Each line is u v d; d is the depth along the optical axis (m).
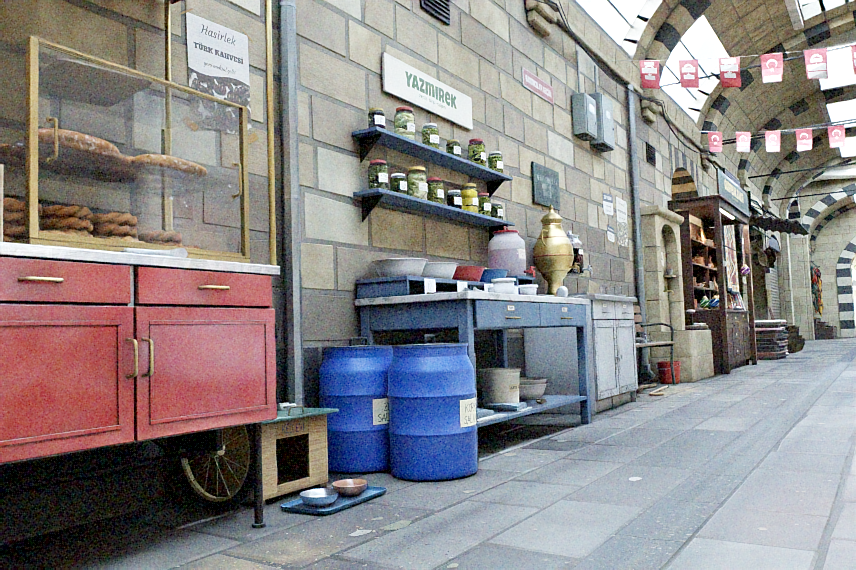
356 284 3.726
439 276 3.927
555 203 6.002
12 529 2.215
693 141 10.624
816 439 3.684
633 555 1.916
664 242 8.750
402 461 2.997
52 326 1.738
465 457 2.999
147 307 1.965
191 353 2.078
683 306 8.767
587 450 3.585
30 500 2.267
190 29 2.916
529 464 3.263
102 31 2.586
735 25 9.525
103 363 1.844
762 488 2.626
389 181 4.040
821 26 10.348
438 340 4.374
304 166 3.451
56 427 1.730
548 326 4.132
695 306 9.530
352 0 3.860
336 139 3.667
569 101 6.515
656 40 8.430
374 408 3.188
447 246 4.528
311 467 2.841
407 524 2.288
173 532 2.294
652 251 7.941
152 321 1.970
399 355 3.067
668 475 2.916
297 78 3.455
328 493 2.636
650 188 8.608
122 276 1.906
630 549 1.964
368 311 3.669
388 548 2.042
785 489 2.598
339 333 3.587
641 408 5.376
